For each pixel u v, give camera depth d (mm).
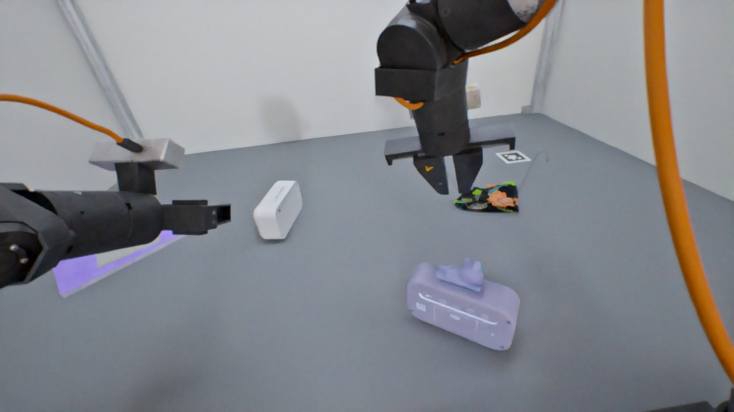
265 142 1095
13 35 687
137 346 429
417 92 256
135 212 282
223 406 351
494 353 375
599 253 500
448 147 328
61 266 585
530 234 556
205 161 1011
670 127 101
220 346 417
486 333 367
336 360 385
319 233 616
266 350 406
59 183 748
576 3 890
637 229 541
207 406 352
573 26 913
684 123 649
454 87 271
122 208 271
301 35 936
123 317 476
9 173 642
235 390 365
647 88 105
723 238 504
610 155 788
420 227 603
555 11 958
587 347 371
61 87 788
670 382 330
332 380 365
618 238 526
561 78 991
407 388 349
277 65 971
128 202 281
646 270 462
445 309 383
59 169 753
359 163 887
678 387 326
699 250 486
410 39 230
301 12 905
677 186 101
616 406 316
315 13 910
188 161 1025
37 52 737
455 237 567
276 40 935
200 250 604
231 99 1008
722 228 524
